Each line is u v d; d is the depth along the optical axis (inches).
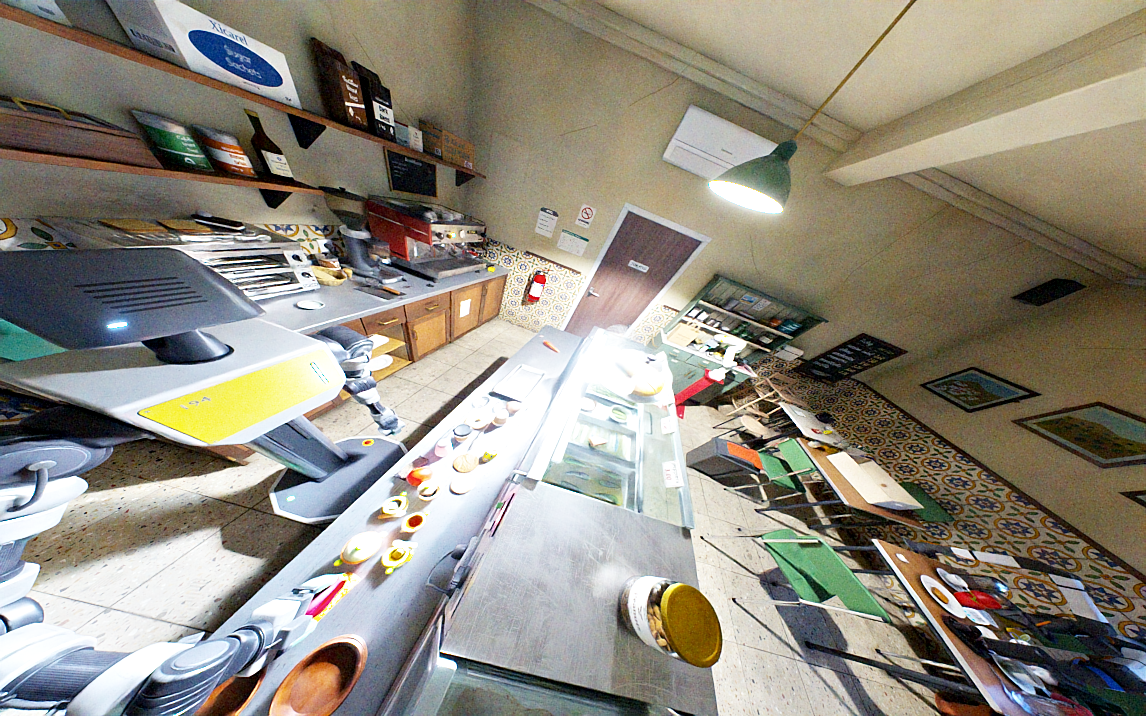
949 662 61.37
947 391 87.55
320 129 42.65
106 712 10.75
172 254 12.36
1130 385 60.78
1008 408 74.54
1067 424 64.87
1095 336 68.55
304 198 49.94
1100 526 55.16
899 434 92.59
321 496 41.87
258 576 38.43
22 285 9.49
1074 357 69.59
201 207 39.37
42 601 31.32
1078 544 56.09
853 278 83.03
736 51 50.85
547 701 14.17
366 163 56.11
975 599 47.49
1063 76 28.77
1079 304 73.74
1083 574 54.03
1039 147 44.81
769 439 109.17
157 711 10.79
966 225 67.87
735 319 102.35
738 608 57.43
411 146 57.28
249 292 41.00
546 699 14.21
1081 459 61.00
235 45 30.67
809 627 59.26
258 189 43.70
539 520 16.39
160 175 30.61
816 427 94.49
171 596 34.59
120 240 29.89
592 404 37.56
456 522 27.36
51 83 26.29
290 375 19.83
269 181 39.93
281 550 41.35
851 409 111.16
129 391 13.64
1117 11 26.71
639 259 93.75
